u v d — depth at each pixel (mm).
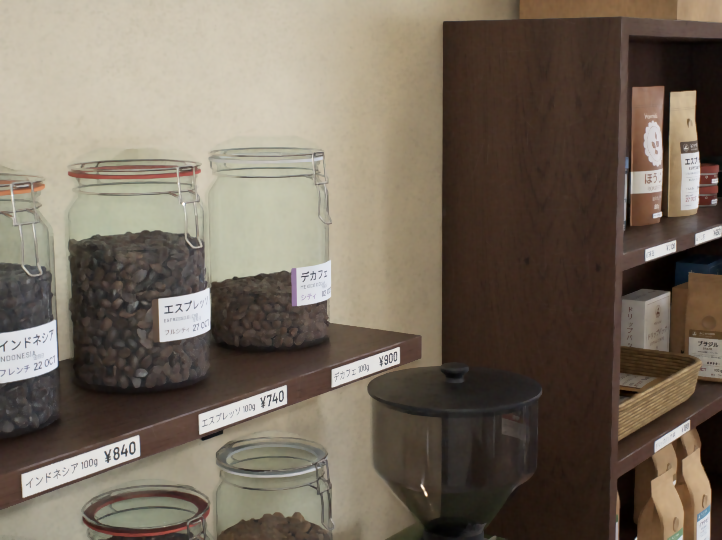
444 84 1664
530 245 1623
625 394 1885
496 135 1630
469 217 1669
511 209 1631
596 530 1622
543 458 1653
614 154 1540
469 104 1646
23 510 1143
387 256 1597
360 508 1595
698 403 1900
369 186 1551
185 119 1273
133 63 1208
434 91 1655
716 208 2058
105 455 913
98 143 1180
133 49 1206
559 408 1630
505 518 1698
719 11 1810
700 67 2365
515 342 1654
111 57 1184
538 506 1667
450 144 1671
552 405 1635
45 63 1120
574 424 1620
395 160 1593
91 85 1167
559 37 1561
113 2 1180
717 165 2078
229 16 1314
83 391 1051
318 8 1437
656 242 1678
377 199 1567
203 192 1304
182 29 1259
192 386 1065
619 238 1560
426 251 1672
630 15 1701
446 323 1711
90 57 1163
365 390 1581
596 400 1598
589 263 1579
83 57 1156
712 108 2362
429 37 1634
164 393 1043
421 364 1686
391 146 1583
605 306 1574
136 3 1204
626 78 1537
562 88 1568
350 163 1514
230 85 1325
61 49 1134
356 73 1508
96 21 1165
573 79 1558
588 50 1542
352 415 1563
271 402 1067
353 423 1566
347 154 1507
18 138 1103
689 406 1884
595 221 1566
